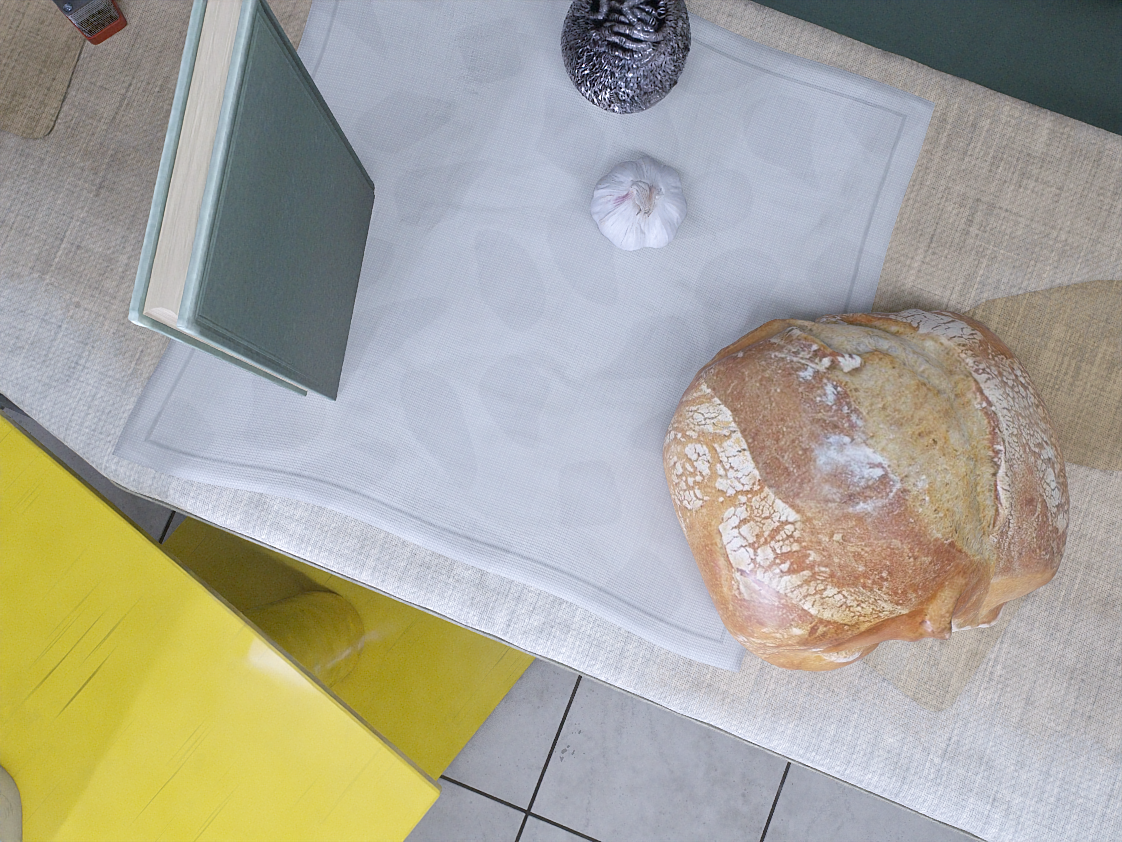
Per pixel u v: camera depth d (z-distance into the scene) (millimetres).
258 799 533
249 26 336
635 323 536
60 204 544
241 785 533
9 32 553
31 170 546
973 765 512
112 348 536
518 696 1414
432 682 1403
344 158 473
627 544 523
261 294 389
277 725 537
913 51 778
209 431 530
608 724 1409
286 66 376
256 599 1416
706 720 521
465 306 537
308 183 425
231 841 530
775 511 441
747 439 451
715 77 550
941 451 429
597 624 520
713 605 519
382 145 546
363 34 553
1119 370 533
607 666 519
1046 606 521
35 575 545
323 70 551
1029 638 519
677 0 495
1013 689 516
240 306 369
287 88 381
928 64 788
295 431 530
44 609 543
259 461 528
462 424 530
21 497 550
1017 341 534
